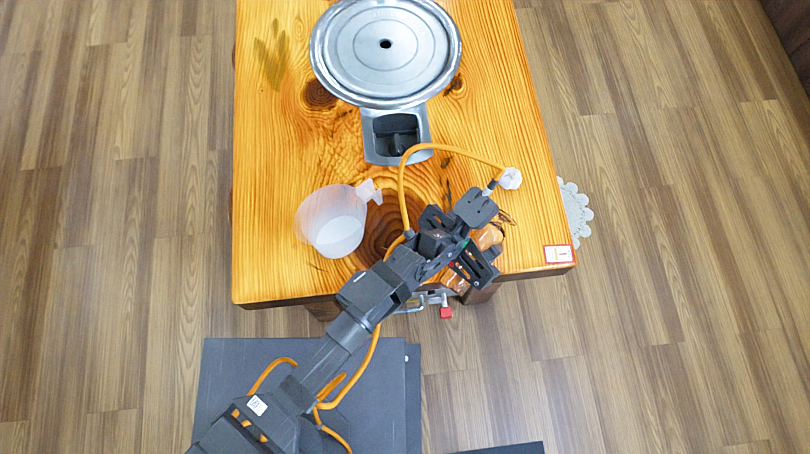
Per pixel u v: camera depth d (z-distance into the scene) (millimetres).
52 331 1614
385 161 1052
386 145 1121
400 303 631
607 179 1852
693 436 1532
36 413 1522
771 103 1992
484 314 1662
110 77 1982
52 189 1799
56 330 1616
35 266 1693
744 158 1896
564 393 1574
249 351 997
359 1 1209
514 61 1157
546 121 1939
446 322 1650
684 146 1910
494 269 699
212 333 1623
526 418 1545
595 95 1988
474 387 1577
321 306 1400
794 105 1992
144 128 1898
